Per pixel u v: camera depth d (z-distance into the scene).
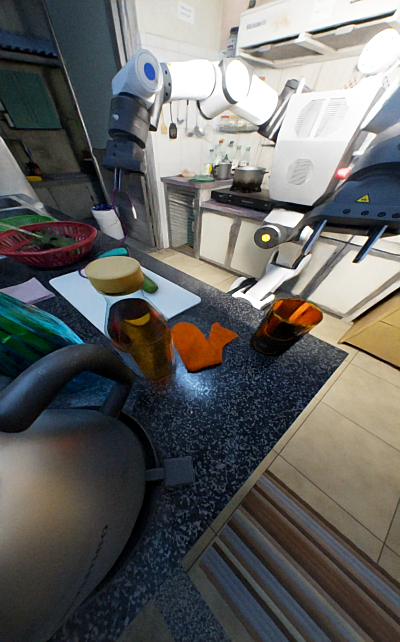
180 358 0.342
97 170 2.197
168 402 0.286
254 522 0.703
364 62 0.484
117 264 0.144
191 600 0.589
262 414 0.274
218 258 1.917
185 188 1.640
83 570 0.102
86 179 2.800
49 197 2.697
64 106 2.597
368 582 0.611
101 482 0.125
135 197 2.018
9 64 2.152
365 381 1.110
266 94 0.565
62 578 0.087
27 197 1.186
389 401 1.027
